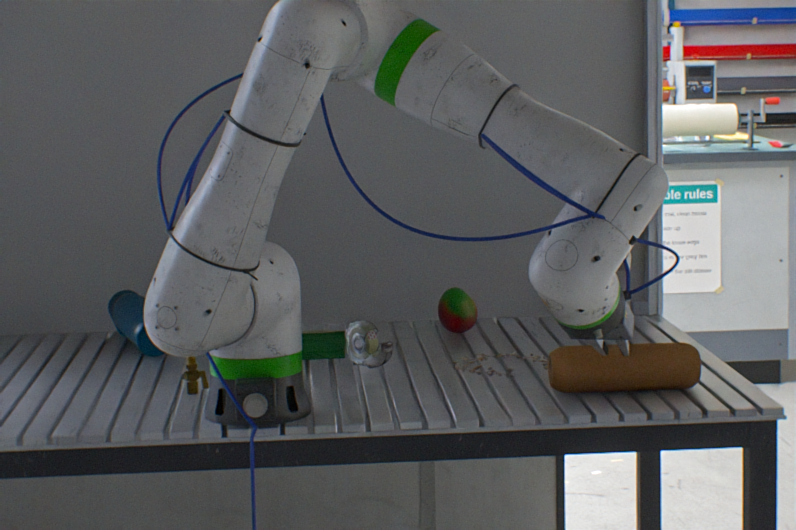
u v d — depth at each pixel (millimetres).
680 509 4735
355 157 3172
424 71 2229
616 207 2150
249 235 2188
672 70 9934
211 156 3147
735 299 6282
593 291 2152
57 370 2806
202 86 3130
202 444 2372
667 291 6255
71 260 3147
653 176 2169
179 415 2455
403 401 2519
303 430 2373
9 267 3138
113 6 3099
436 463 3594
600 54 3190
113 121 3124
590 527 4581
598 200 2154
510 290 3229
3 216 3126
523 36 3173
